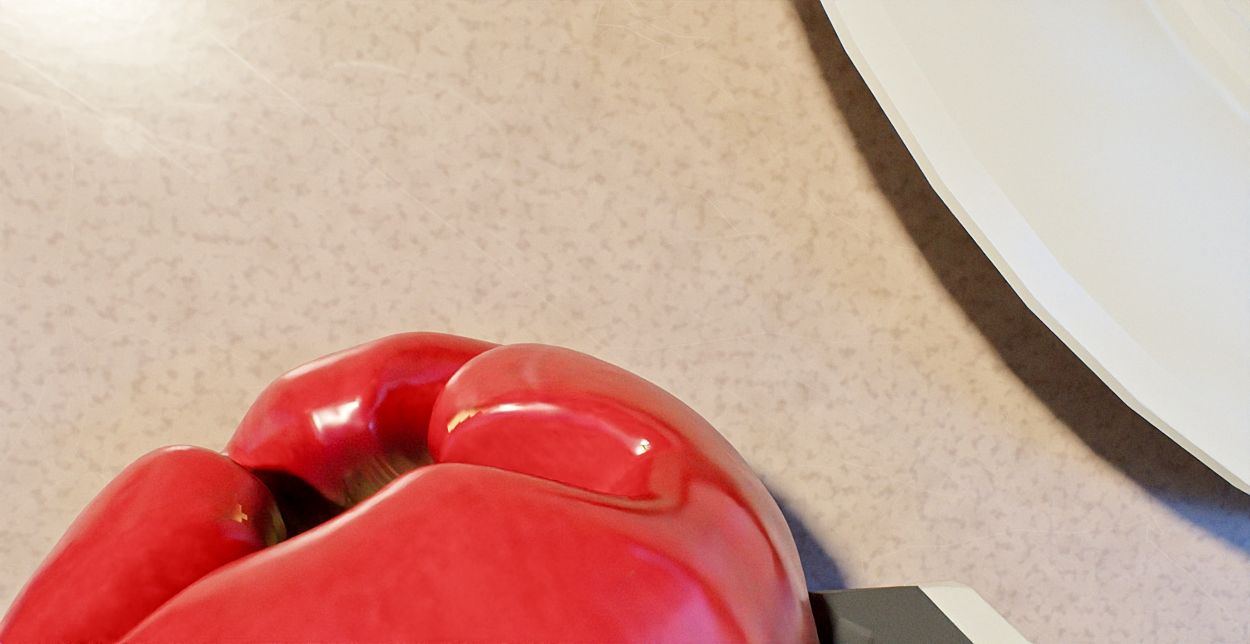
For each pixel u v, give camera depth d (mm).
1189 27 89
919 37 71
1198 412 77
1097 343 75
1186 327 79
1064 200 76
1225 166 88
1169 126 85
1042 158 76
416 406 61
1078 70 81
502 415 51
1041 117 77
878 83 70
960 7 74
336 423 57
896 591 63
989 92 74
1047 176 76
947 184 72
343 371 59
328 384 58
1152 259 79
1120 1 86
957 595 63
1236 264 84
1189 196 84
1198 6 89
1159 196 82
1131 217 80
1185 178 84
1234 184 87
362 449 57
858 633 58
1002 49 76
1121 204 80
